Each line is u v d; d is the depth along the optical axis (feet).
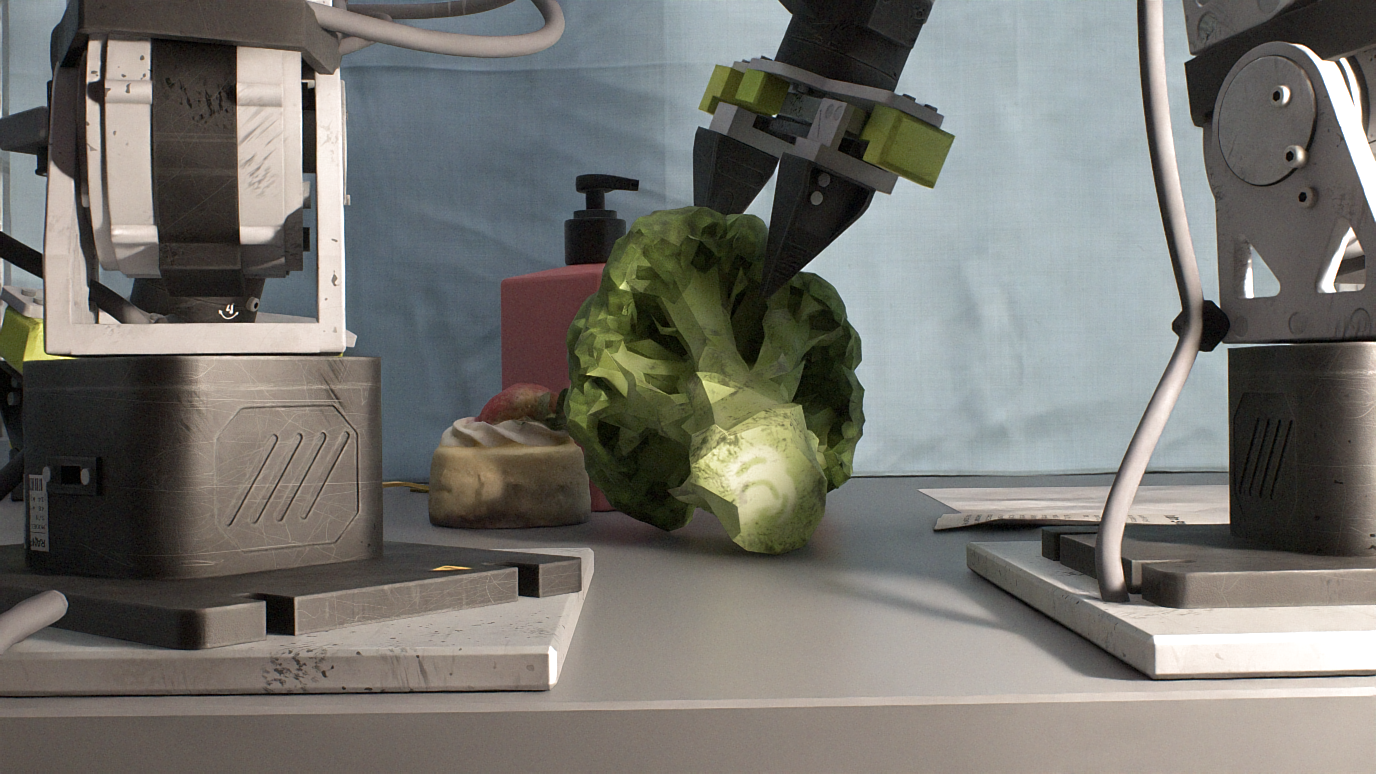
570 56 3.712
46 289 1.376
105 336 1.388
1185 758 1.128
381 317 3.652
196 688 1.156
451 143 3.704
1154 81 1.403
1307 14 1.457
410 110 3.666
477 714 1.120
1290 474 1.458
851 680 1.193
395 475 3.659
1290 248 1.473
